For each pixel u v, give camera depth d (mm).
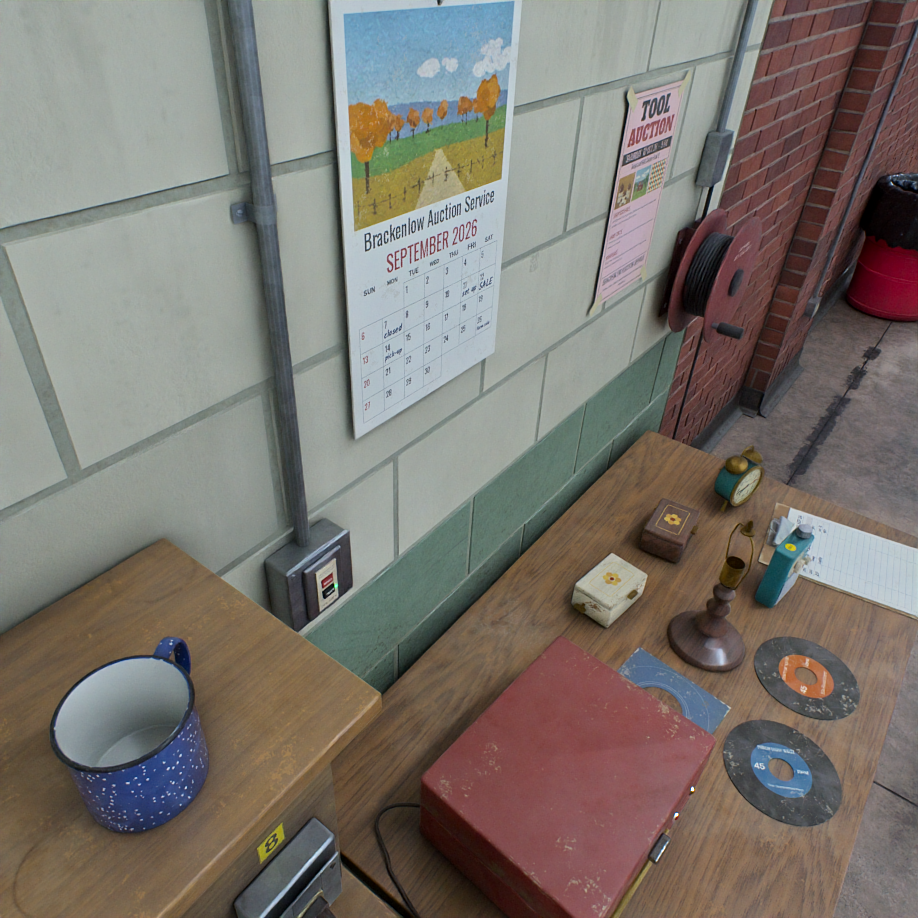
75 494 612
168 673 499
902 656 1339
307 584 858
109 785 441
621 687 1076
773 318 3175
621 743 1003
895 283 4203
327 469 882
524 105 918
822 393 3612
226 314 666
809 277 3089
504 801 929
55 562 624
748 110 1926
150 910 444
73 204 518
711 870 1018
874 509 2892
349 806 1066
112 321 578
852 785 1131
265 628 619
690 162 1450
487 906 967
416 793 1086
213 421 703
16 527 581
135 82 520
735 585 1231
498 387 1166
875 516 2857
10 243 497
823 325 4248
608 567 1398
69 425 584
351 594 1047
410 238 818
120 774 437
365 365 842
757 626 1379
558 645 1133
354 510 966
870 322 4308
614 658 1302
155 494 681
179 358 644
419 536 1148
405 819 1054
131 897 449
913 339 4147
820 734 1199
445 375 993
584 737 1007
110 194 536
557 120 990
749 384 3383
